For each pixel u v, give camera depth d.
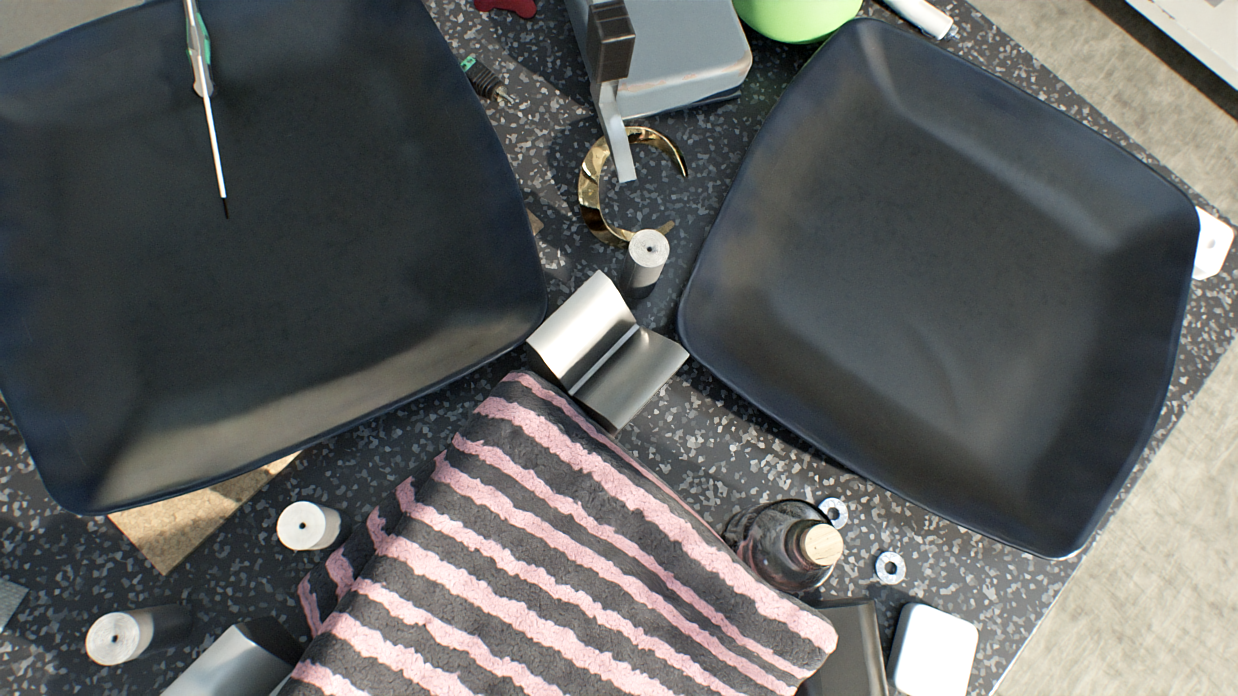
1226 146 1.535
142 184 0.403
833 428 0.397
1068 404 0.426
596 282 0.376
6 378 0.350
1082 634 1.248
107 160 0.404
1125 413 0.415
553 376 0.380
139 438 0.365
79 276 0.384
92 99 0.406
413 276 0.405
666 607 0.347
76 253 0.387
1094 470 0.404
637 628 0.354
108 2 0.560
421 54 0.423
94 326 0.379
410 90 0.426
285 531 0.330
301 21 0.427
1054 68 1.540
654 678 0.354
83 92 0.404
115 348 0.378
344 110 0.426
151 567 0.367
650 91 0.429
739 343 0.408
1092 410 0.421
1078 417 0.421
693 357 0.391
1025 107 0.457
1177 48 1.587
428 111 0.421
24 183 0.388
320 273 0.400
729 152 0.459
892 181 0.456
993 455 0.417
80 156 0.402
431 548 0.351
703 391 0.419
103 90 0.407
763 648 0.325
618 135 0.379
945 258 0.446
